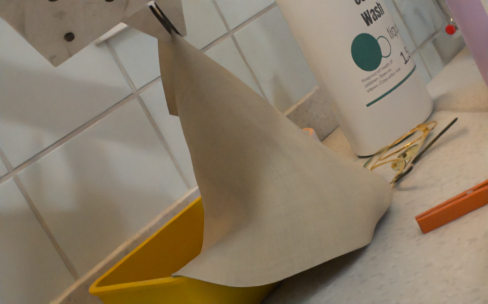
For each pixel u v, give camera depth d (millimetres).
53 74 725
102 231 722
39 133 702
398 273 528
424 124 749
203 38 856
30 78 709
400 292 503
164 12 566
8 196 670
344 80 760
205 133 577
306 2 746
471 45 699
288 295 582
